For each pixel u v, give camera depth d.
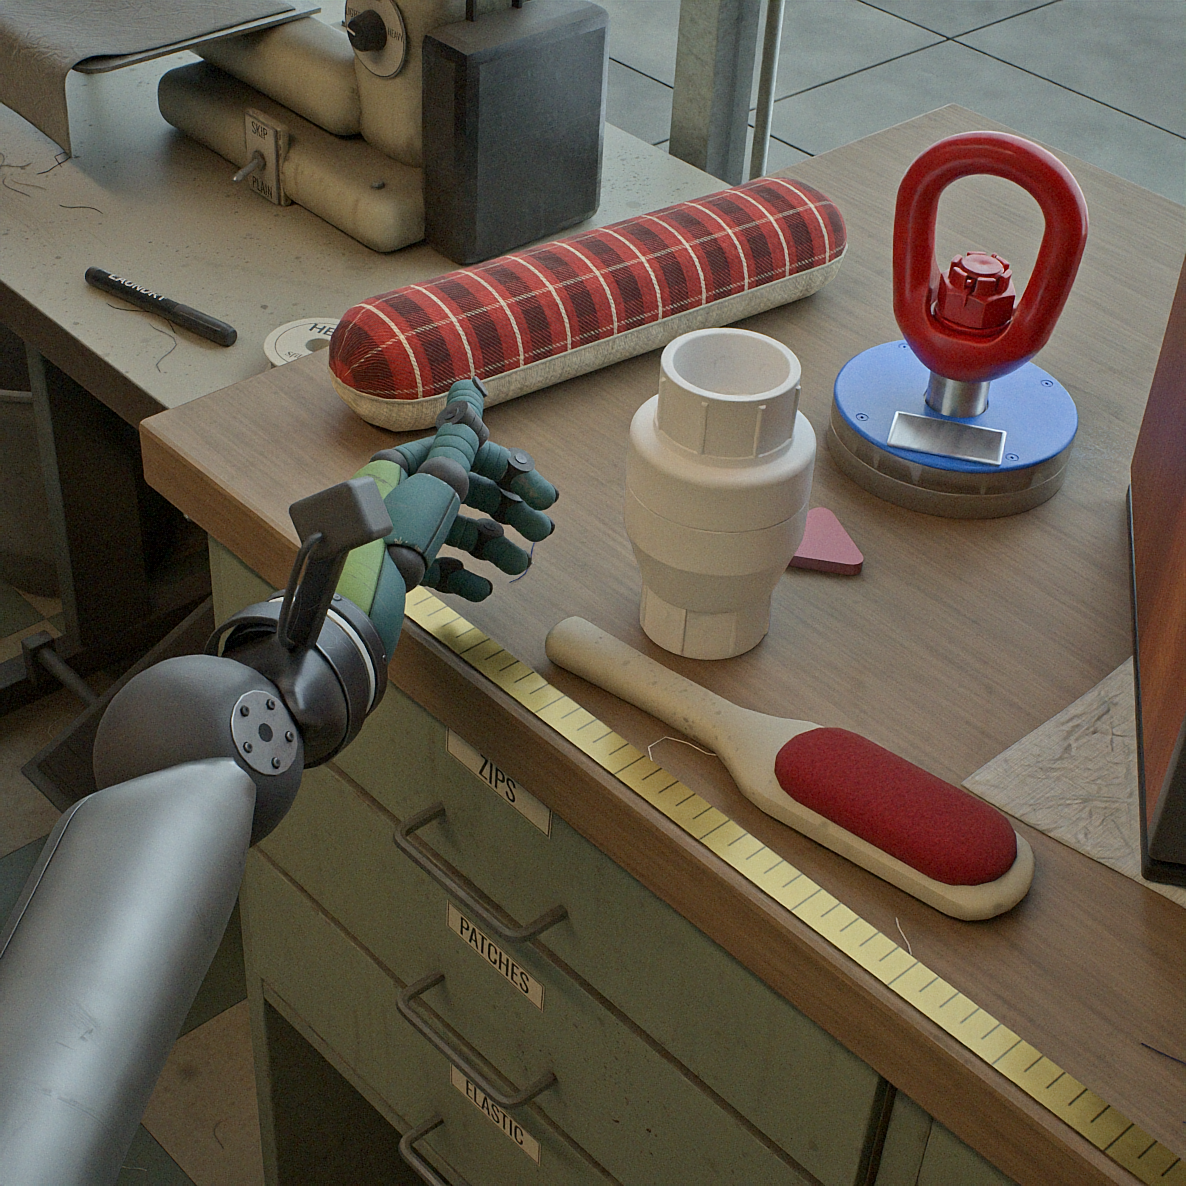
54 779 1.957
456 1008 1.069
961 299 0.971
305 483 0.985
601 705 0.868
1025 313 0.967
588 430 1.037
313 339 1.318
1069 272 0.951
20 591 2.331
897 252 0.979
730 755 0.827
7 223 1.465
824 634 0.915
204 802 0.662
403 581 0.790
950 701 0.883
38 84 1.442
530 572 0.939
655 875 0.826
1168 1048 0.734
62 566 2.112
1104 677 0.902
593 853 0.899
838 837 0.793
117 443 2.057
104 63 1.416
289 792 0.702
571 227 1.507
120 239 1.455
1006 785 0.840
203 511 1.005
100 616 2.160
